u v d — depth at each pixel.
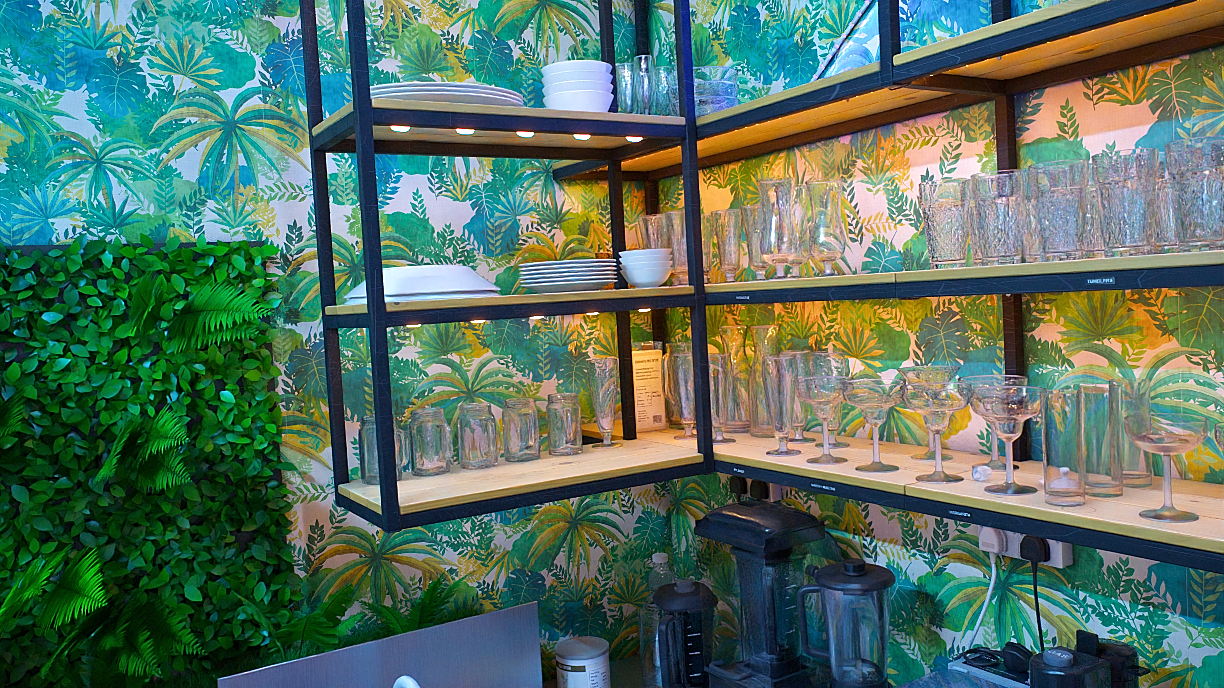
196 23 2.078
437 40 2.370
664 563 2.751
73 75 1.956
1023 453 1.735
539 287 1.947
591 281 1.922
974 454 1.821
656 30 2.644
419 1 2.345
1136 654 1.443
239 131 2.127
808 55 2.155
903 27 1.924
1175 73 1.486
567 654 2.250
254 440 2.127
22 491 1.878
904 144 1.944
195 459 2.038
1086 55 1.541
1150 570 1.578
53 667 1.912
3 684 1.877
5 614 1.715
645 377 2.373
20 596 1.642
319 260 1.883
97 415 1.980
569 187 2.573
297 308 2.198
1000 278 1.402
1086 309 1.639
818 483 1.760
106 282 1.956
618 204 2.236
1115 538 1.282
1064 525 1.346
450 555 2.403
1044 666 1.399
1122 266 1.246
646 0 2.673
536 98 2.517
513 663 2.104
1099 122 1.595
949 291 1.480
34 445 1.888
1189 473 1.513
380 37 2.294
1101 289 1.273
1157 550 1.235
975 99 1.752
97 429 1.973
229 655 2.089
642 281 2.006
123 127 2.005
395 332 2.321
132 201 2.016
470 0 2.416
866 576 1.814
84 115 1.967
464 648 2.042
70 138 1.955
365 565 2.288
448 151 2.012
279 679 1.840
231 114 2.118
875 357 2.053
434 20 2.366
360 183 1.628
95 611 1.771
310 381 2.215
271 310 2.168
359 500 1.773
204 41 2.087
